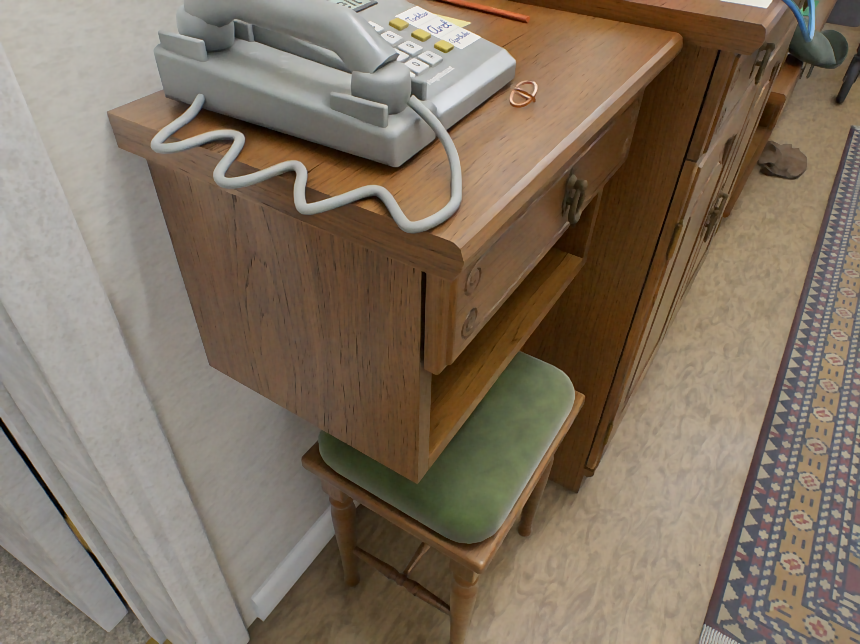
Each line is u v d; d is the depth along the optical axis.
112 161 0.501
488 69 0.499
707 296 1.685
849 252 1.841
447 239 0.358
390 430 0.554
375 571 1.095
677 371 1.473
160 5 0.486
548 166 0.434
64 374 0.520
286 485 0.950
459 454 0.782
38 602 1.045
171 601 0.803
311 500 1.043
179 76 0.463
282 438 0.888
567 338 1.005
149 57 0.495
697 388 1.433
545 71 0.559
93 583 0.928
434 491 0.738
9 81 0.401
